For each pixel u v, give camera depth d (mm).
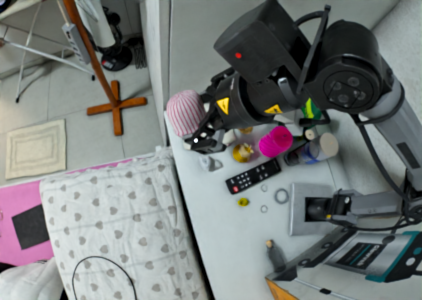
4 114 1287
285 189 612
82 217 437
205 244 531
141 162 613
